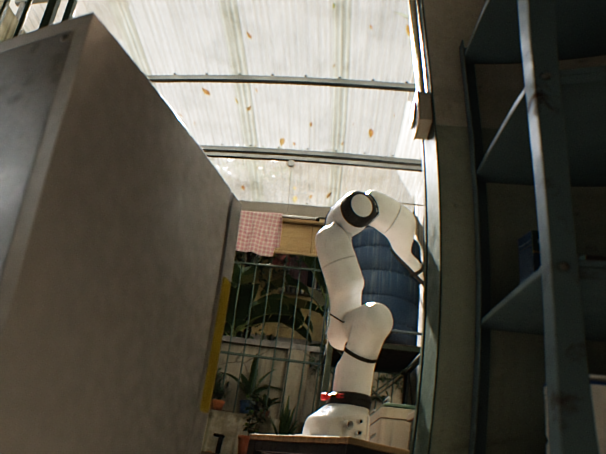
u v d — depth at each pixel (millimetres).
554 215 629
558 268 607
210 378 808
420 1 1193
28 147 538
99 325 575
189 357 743
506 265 920
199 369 769
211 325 807
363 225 1446
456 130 1048
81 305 551
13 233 505
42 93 559
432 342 973
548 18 724
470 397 872
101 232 577
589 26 919
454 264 964
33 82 576
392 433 1929
